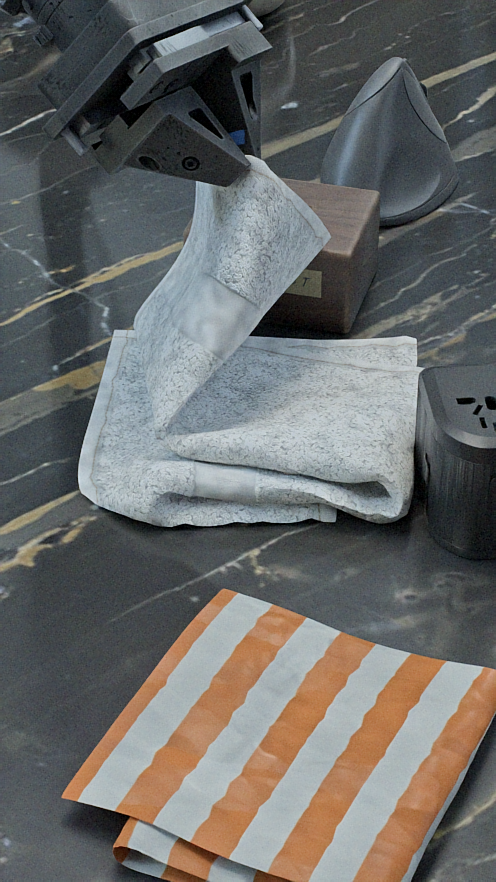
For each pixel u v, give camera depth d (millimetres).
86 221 1187
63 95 939
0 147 1258
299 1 1422
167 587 929
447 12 1407
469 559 944
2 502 979
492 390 937
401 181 1185
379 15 1404
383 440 963
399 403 991
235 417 998
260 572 937
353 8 1413
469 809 821
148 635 903
